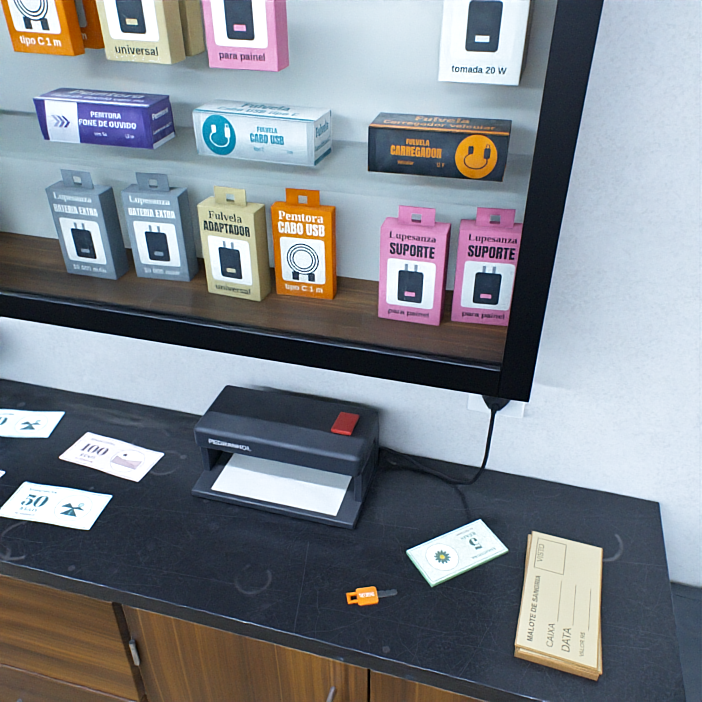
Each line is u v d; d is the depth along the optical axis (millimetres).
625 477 1050
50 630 1031
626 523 1015
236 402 1070
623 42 748
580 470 1067
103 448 1152
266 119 774
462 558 953
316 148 782
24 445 1162
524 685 807
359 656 846
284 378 1134
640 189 822
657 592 915
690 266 854
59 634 1030
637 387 963
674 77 752
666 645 851
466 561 949
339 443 988
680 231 835
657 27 733
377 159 762
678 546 1092
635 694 799
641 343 926
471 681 811
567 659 816
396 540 986
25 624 1042
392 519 1020
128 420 1217
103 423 1210
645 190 821
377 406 1111
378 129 744
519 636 840
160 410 1240
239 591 914
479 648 845
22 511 1037
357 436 1001
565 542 962
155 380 1220
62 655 1063
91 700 1117
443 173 752
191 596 909
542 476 1094
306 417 1038
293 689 932
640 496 1061
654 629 869
